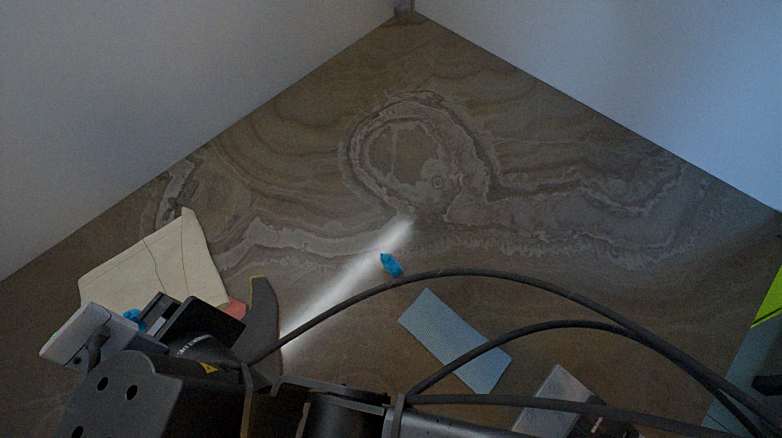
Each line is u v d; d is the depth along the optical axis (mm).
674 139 749
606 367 579
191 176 779
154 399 171
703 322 607
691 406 550
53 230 691
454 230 701
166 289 635
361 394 219
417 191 745
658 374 572
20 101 537
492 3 840
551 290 218
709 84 642
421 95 872
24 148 577
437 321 615
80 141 630
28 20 491
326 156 794
